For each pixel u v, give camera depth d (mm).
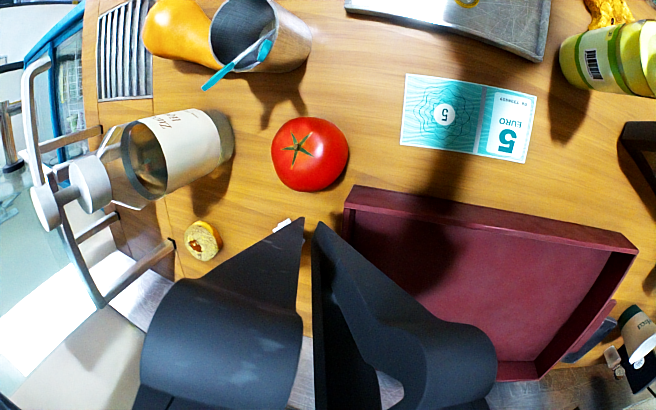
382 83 201
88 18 243
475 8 149
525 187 198
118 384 221
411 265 257
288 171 192
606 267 183
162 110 271
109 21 238
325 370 62
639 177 144
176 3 162
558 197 189
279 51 156
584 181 174
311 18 191
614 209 168
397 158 223
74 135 268
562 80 150
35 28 644
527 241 211
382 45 187
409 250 251
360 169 237
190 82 246
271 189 272
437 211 200
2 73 385
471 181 212
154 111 275
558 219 197
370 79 202
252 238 309
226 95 241
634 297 185
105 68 279
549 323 239
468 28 158
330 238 85
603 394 185
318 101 221
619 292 194
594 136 155
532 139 180
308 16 191
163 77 252
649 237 155
